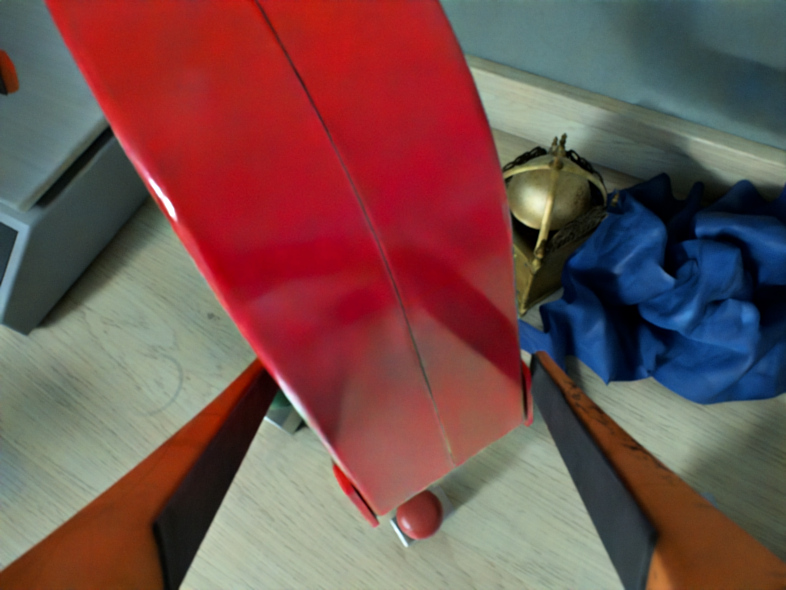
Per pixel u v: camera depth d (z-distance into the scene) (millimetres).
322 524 399
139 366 475
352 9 77
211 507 95
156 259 527
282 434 433
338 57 77
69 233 486
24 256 456
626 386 421
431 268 93
